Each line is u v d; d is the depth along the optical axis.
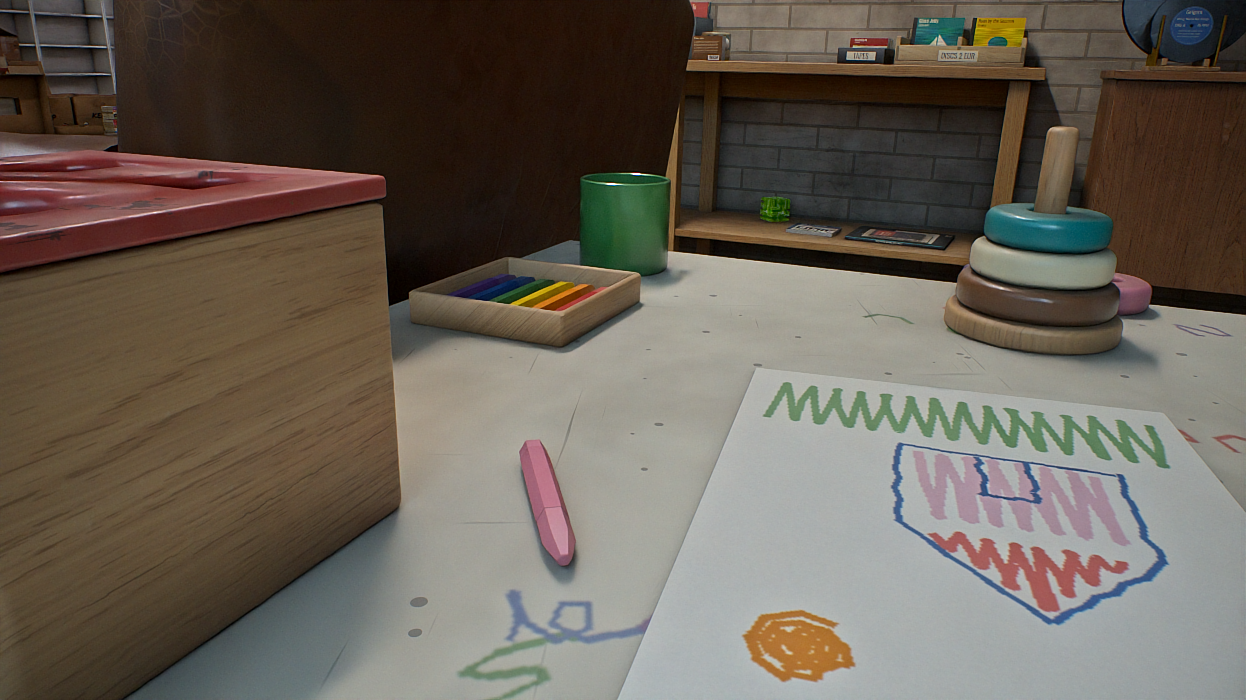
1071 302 0.535
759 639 0.263
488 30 0.684
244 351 0.254
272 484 0.272
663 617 0.272
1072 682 0.247
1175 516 0.342
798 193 2.951
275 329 0.263
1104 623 0.274
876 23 2.705
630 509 0.342
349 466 0.305
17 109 5.799
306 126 0.544
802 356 0.528
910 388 0.473
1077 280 0.536
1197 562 0.310
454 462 0.378
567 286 0.624
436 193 0.689
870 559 0.307
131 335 0.219
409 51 0.610
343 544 0.309
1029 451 0.398
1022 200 2.680
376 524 0.326
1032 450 0.399
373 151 0.607
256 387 0.260
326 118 0.557
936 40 2.549
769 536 0.320
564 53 0.809
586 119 0.895
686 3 1.052
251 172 0.299
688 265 0.760
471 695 0.240
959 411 0.443
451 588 0.288
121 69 0.472
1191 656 0.260
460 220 0.732
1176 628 0.273
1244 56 2.361
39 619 0.208
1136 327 0.606
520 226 0.833
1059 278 0.537
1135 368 0.521
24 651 0.206
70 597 0.214
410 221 0.670
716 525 0.327
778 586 0.290
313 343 0.279
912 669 0.251
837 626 0.270
